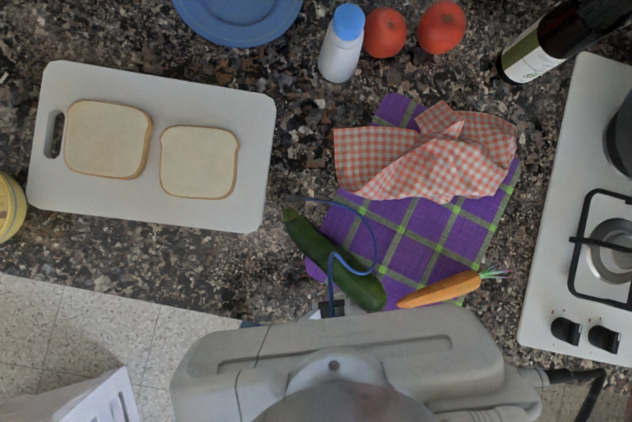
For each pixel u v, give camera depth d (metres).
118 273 0.423
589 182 0.496
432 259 0.471
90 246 0.420
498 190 0.483
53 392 1.215
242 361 0.185
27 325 1.226
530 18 0.494
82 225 0.419
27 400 1.205
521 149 0.491
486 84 0.485
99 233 0.421
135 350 1.270
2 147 0.409
